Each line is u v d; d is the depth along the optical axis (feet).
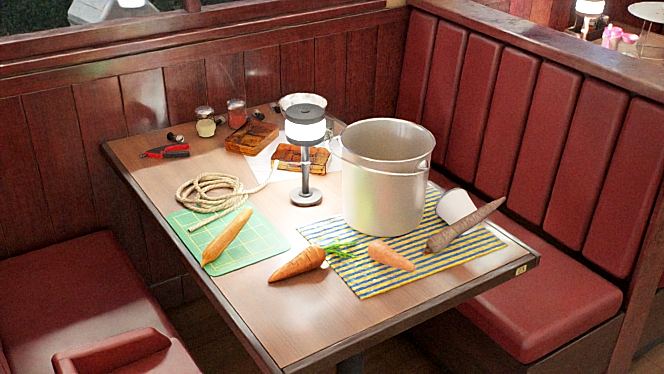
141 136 6.922
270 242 5.343
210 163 6.456
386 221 5.302
